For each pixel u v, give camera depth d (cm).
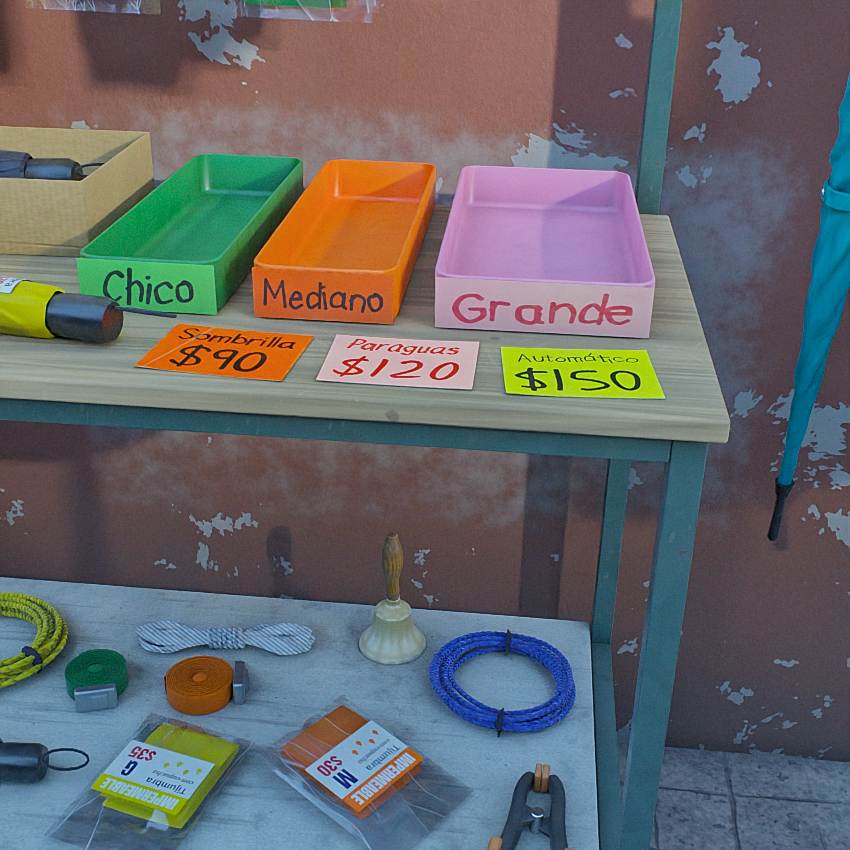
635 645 154.6
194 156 131.0
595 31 120.7
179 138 130.3
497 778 122.2
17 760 118.2
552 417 78.5
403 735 127.9
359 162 120.4
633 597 151.3
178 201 115.7
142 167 117.6
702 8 118.6
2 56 128.2
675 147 125.1
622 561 149.0
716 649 153.6
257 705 131.9
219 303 92.8
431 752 125.6
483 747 126.4
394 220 115.9
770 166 125.0
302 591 156.3
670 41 113.3
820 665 153.0
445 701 129.8
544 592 152.3
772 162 124.8
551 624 146.6
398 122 127.0
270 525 152.1
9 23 126.6
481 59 123.1
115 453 149.6
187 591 151.6
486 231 113.2
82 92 129.1
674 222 128.8
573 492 145.2
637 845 96.9
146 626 140.9
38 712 130.1
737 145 124.4
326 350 86.7
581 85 123.3
